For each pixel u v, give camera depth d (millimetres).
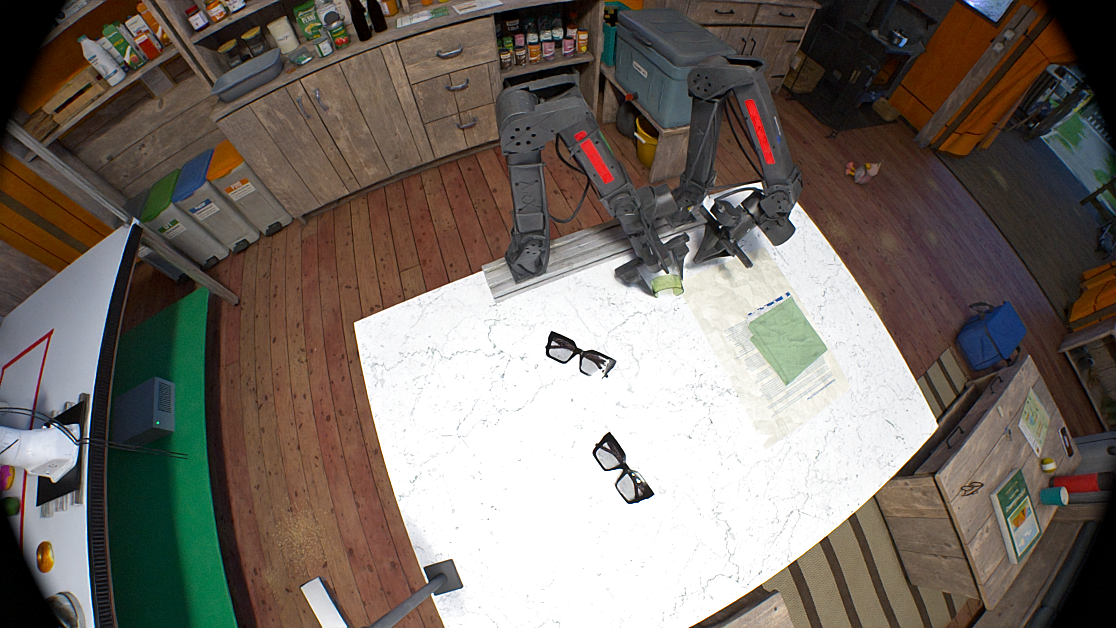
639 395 715
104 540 541
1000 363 1465
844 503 596
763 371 726
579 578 573
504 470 660
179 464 1121
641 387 721
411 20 1263
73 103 780
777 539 581
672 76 1336
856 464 628
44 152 584
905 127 2448
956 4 1508
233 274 1809
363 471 1372
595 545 599
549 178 2001
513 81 2027
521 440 683
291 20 1262
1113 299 1154
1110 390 1182
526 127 424
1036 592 729
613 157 526
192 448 1156
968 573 759
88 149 1085
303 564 1185
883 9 1725
